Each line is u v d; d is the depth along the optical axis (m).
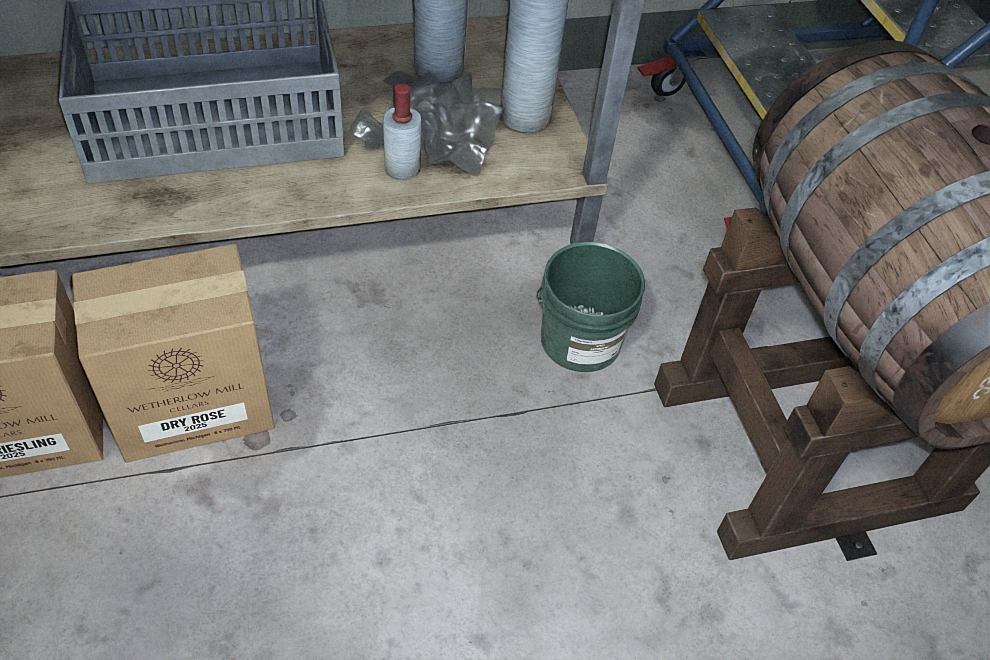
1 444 1.574
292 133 1.938
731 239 1.547
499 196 1.872
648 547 1.647
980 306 1.124
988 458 1.567
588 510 1.686
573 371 1.883
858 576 1.638
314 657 1.485
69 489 1.641
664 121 2.418
